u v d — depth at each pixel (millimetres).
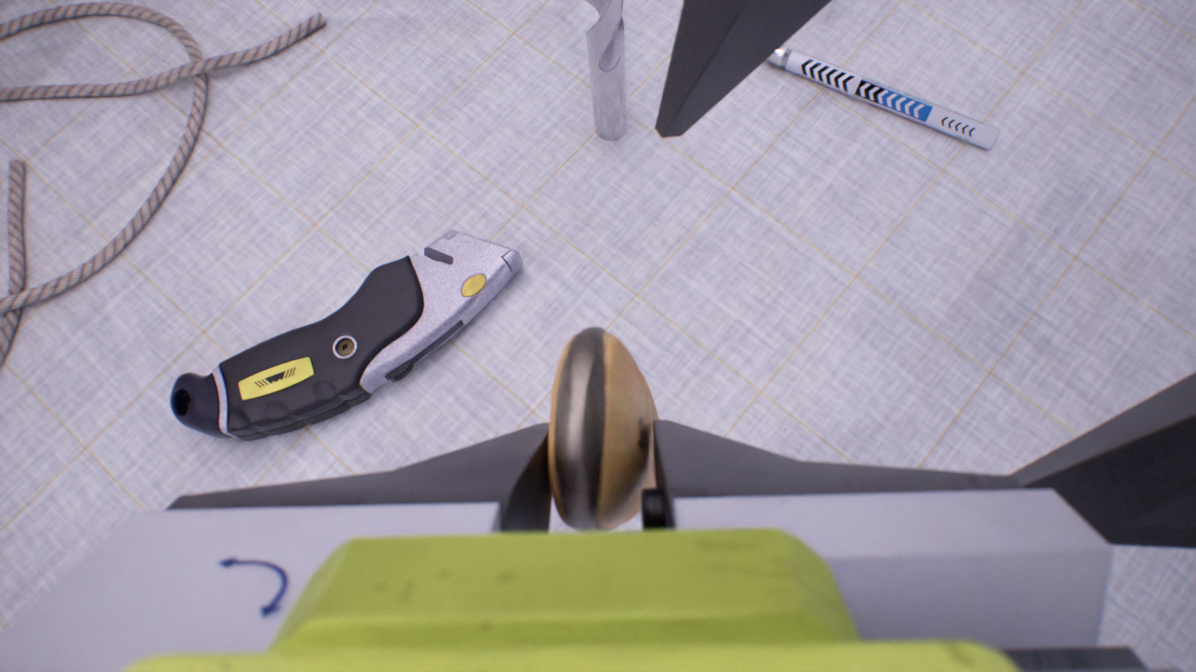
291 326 395
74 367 393
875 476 93
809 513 81
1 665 63
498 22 445
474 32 443
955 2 437
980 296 385
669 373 380
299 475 372
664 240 400
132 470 376
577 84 430
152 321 398
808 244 397
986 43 428
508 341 388
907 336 380
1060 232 393
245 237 410
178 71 428
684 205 406
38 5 462
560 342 386
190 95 438
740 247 398
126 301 402
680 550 53
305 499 92
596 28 340
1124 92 416
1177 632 336
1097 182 401
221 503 92
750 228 401
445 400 380
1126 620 339
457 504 85
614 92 380
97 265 403
